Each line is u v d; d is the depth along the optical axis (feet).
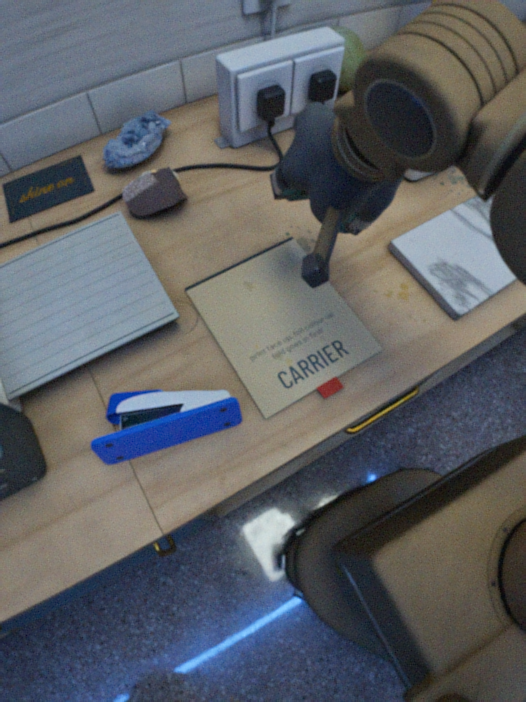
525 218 0.550
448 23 0.534
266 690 3.346
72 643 3.463
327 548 3.105
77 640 3.477
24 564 1.186
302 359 1.476
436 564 1.395
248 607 3.646
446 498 1.622
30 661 3.370
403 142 0.656
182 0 1.658
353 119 0.770
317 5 1.990
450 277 1.593
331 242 0.986
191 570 3.774
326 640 3.530
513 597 1.255
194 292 1.590
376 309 1.586
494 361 4.727
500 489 1.505
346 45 1.908
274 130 1.976
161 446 1.327
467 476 1.838
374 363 1.490
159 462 1.331
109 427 1.377
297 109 1.897
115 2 1.526
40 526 1.237
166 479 1.309
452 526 1.450
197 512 1.268
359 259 1.686
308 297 1.587
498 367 4.695
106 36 1.630
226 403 1.251
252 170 1.895
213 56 1.947
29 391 1.426
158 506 1.273
